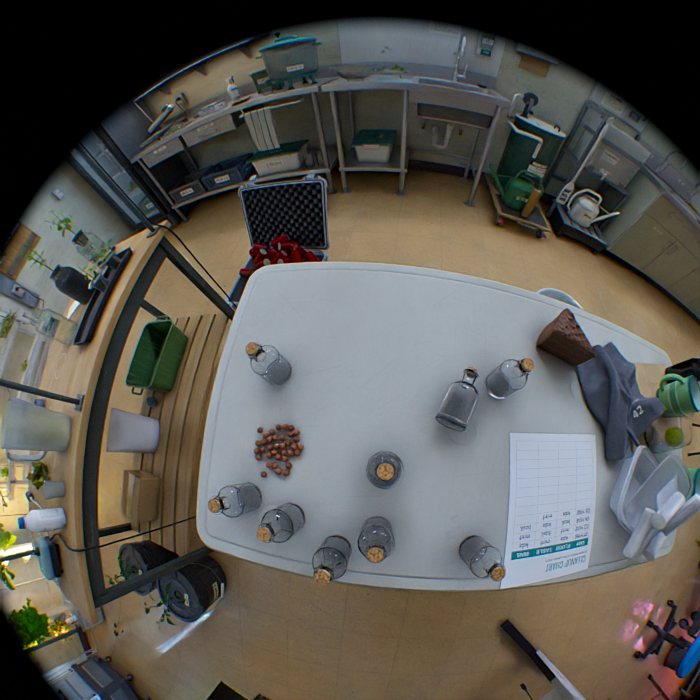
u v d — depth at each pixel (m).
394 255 1.253
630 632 0.857
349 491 0.360
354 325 0.396
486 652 0.939
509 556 0.337
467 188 1.370
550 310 0.396
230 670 0.935
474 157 1.169
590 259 1.264
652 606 0.871
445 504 0.354
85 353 0.358
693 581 0.838
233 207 1.412
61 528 0.280
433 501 0.355
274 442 0.373
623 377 0.342
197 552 0.870
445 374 0.381
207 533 0.356
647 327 1.178
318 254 1.088
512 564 0.335
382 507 0.356
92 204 0.675
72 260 0.788
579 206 0.989
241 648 0.965
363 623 0.992
